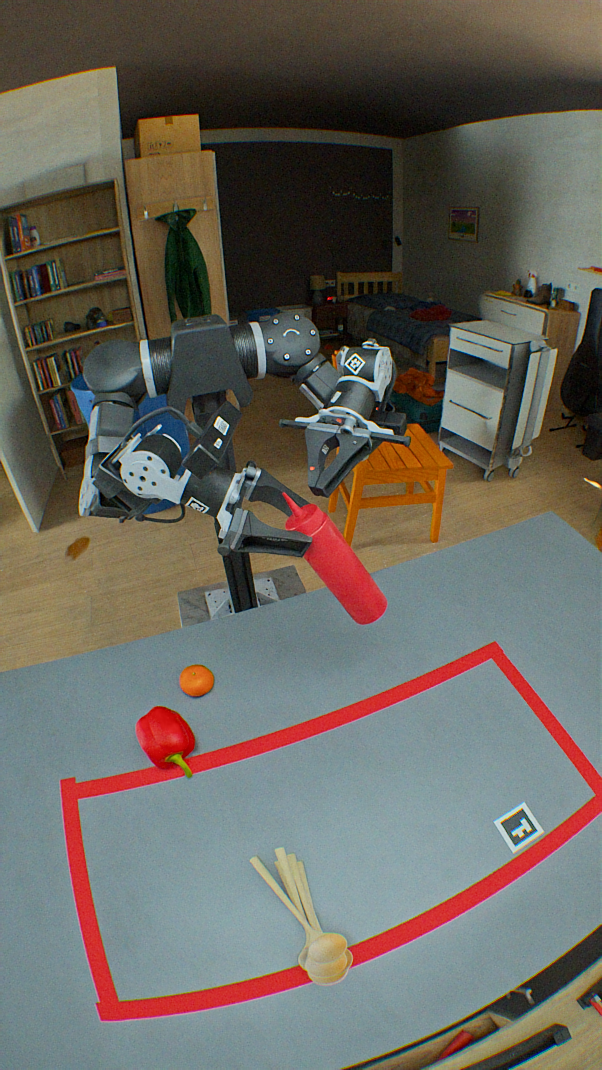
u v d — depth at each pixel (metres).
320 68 1.920
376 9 1.086
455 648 0.674
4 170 1.619
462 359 2.402
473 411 2.310
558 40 0.999
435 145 3.519
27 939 0.294
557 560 0.822
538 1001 0.373
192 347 0.635
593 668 0.605
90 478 0.601
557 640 0.662
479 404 2.280
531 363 1.936
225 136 3.424
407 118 3.059
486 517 2.201
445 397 2.479
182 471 2.347
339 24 1.274
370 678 0.641
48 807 0.458
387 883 0.393
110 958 0.301
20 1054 0.144
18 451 2.128
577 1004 0.316
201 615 1.148
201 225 2.346
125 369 0.627
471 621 0.717
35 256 2.021
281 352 0.688
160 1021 0.240
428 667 0.649
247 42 1.464
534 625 0.695
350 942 0.336
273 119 3.175
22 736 0.545
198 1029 0.238
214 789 0.504
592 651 0.633
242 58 1.688
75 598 1.837
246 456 2.824
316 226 4.392
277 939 0.342
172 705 0.610
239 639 0.713
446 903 0.362
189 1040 0.224
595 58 1.036
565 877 0.355
